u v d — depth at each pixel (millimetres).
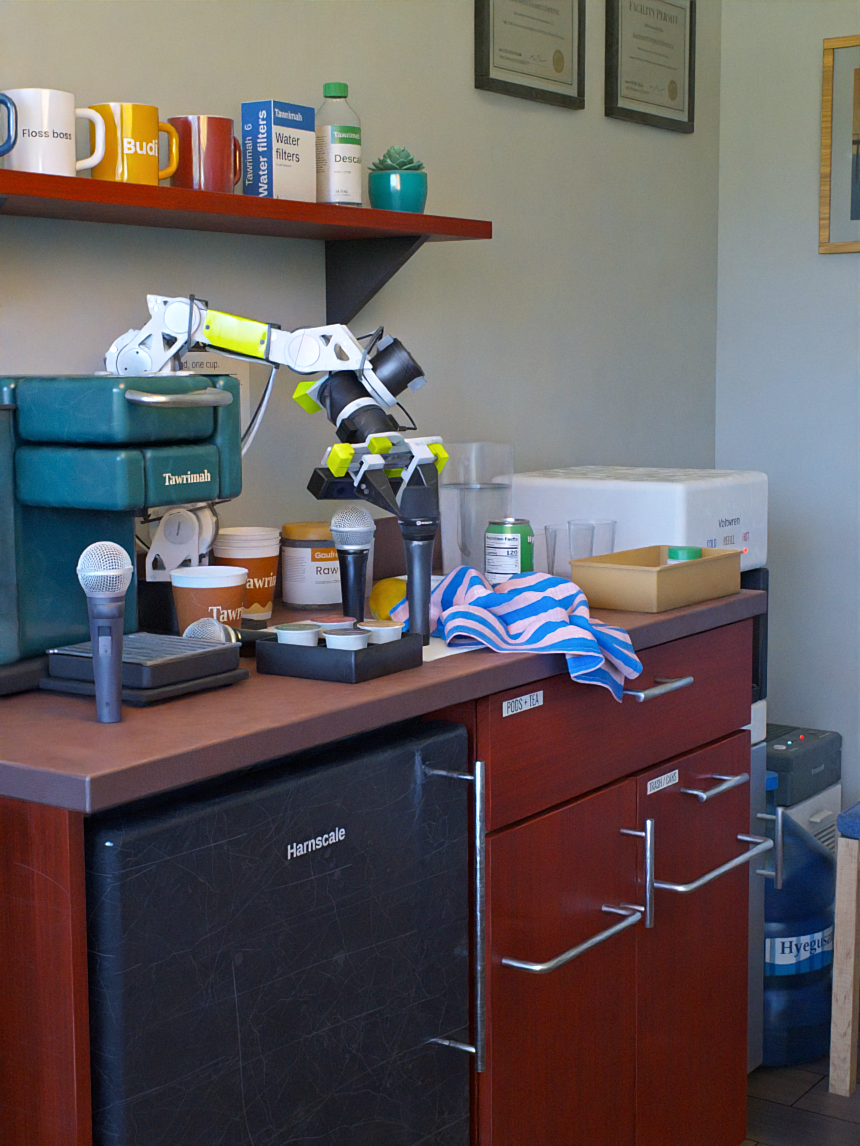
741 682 2487
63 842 1464
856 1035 2983
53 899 1477
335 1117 1773
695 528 2696
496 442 2928
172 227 2245
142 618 2132
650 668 2256
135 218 2096
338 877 1752
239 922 1631
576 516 2764
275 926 1675
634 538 2710
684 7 3345
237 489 1805
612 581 2322
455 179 2782
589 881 2158
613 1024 2232
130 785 1466
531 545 2338
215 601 1952
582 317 3134
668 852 2330
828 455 3471
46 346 2102
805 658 3542
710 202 3519
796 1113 2906
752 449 3561
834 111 3381
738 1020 2548
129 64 2186
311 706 1699
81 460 1695
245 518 2417
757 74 3476
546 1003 2090
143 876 1522
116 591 1610
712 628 2408
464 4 2773
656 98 3279
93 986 1517
